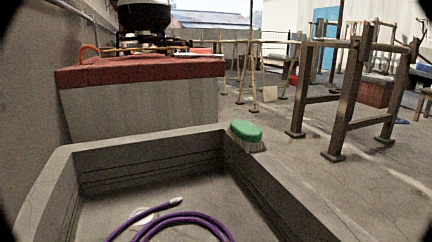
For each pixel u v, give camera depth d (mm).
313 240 317
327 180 1263
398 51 1335
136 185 586
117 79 621
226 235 435
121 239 416
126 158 549
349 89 1274
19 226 262
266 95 2903
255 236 432
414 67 4136
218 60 727
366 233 270
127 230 439
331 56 6398
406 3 3944
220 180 613
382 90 2595
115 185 565
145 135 582
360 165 1409
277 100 3021
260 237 429
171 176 623
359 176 1289
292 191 364
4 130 291
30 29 403
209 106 772
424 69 3611
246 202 529
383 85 2549
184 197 545
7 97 308
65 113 596
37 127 418
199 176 631
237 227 455
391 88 2644
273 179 408
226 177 627
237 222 468
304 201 339
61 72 553
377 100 2685
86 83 591
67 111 597
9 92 316
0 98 284
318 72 5671
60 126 555
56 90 553
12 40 323
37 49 444
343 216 304
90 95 607
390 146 1667
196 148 620
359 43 1159
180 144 595
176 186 587
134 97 660
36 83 432
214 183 600
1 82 288
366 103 2851
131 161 558
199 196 549
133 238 406
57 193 370
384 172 1316
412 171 1305
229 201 532
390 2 4335
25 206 304
